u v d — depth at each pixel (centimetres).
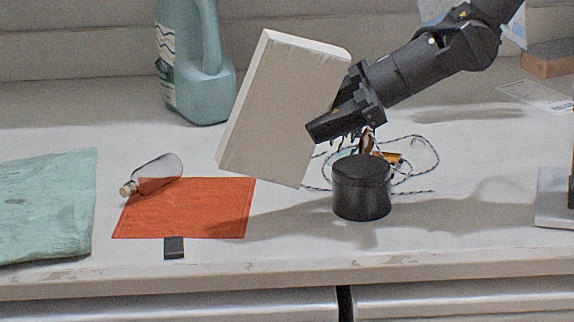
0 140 160.6
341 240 125.8
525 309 122.7
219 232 129.1
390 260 122.2
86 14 182.6
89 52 183.0
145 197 139.3
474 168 142.4
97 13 182.6
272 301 124.2
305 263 122.4
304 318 123.0
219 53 157.5
